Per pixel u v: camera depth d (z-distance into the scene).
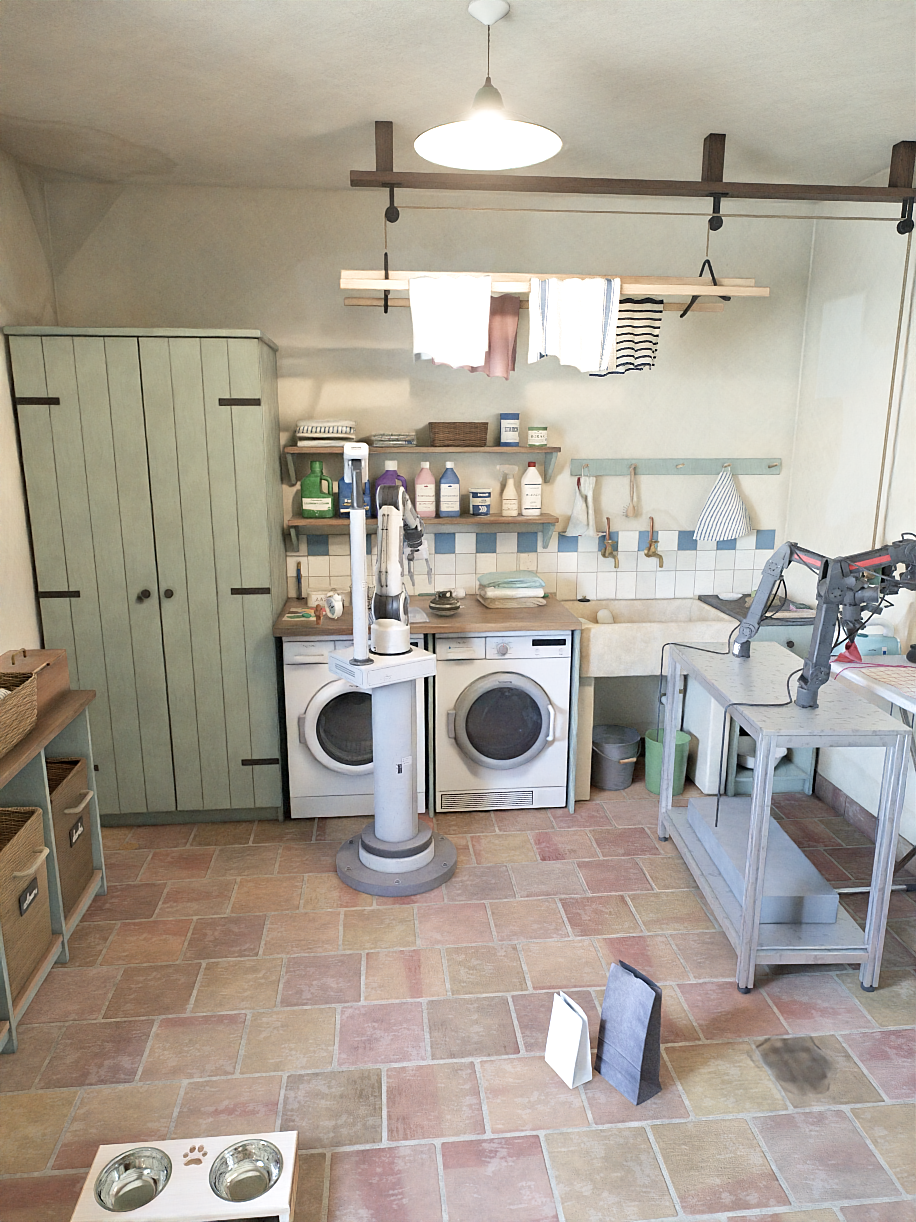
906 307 3.194
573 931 2.848
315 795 3.620
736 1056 2.280
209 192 3.556
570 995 2.525
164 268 3.606
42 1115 2.081
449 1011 2.455
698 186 2.923
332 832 3.546
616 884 3.143
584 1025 2.157
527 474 3.838
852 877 3.196
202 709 3.459
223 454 3.233
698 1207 1.838
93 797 2.970
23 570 3.203
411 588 4.031
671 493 4.062
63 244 3.546
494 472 3.952
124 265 3.588
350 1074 2.214
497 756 3.635
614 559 3.918
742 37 2.195
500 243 3.720
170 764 3.500
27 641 3.225
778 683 2.766
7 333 3.047
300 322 3.712
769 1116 2.081
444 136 2.154
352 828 3.581
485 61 2.340
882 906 2.477
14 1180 1.901
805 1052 2.296
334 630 3.394
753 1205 1.842
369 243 3.666
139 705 3.429
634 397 3.937
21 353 3.078
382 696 3.045
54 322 3.571
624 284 2.826
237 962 2.679
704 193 2.968
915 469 3.162
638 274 3.810
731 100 2.615
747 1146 1.994
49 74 2.430
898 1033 2.369
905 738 2.351
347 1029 2.381
